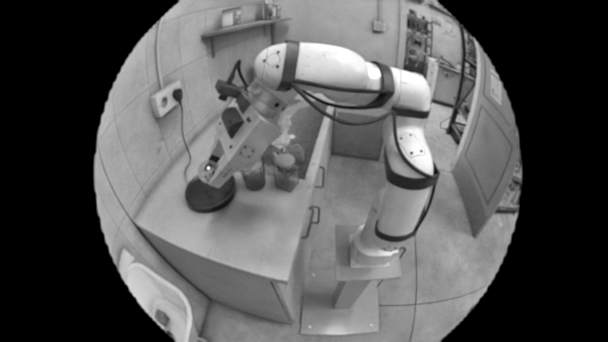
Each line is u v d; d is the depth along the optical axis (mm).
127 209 526
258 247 536
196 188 666
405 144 316
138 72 462
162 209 611
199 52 784
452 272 1200
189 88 799
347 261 668
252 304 816
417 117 332
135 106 510
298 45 276
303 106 1125
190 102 832
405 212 345
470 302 911
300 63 280
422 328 913
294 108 1108
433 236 1468
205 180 388
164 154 726
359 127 1961
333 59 274
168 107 650
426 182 302
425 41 3909
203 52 813
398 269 631
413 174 300
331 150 2193
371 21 1304
